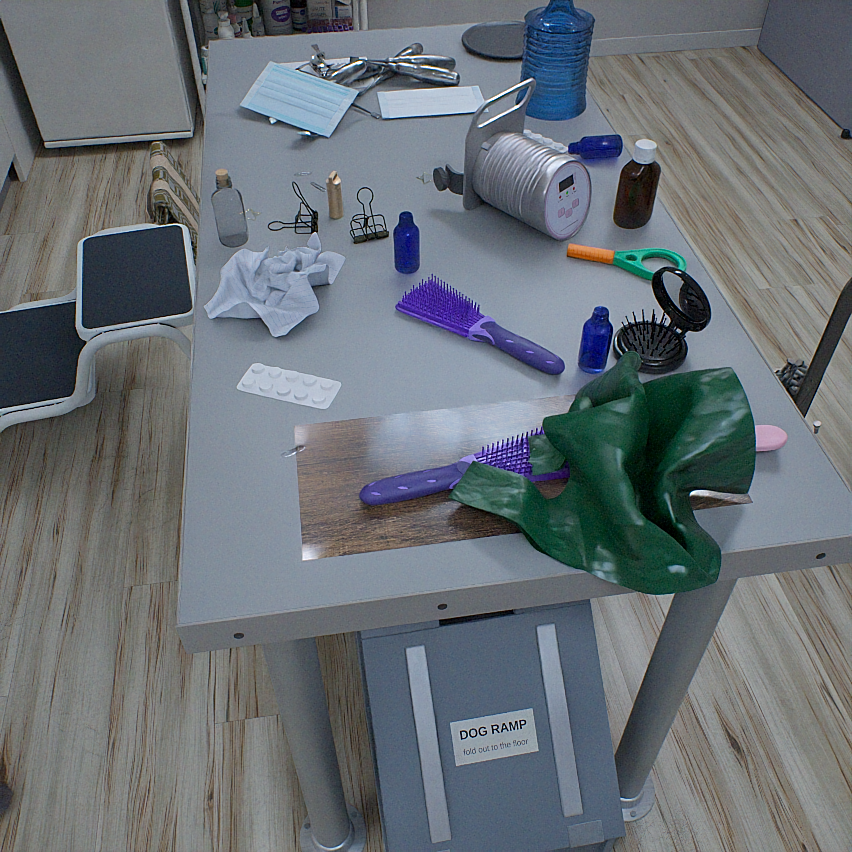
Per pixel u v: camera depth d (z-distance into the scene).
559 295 1.057
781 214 2.745
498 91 1.457
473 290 1.065
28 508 1.911
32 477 1.975
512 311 1.035
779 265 2.549
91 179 2.914
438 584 0.762
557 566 0.775
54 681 1.617
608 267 1.098
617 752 1.373
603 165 1.281
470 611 0.787
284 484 0.844
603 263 1.104
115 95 2.887
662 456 0.766
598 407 0.748
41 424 2.095
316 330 1.011
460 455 0.870
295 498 0.832
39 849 1.408
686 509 0.811
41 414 1.860
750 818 1.438
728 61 3.568
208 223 1.174
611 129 1.360
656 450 0.817
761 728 1.548
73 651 1.662
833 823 1.432
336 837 1.351
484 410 0.915
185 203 2.363
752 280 2.497
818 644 1.666
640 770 1.346
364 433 0.892
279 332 1.004
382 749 1.187
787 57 3.424
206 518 0.815
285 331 0.992
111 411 2.126
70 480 1.968
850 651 1.655
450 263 1.106
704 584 0.742
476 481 0.817
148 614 1.719
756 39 3.662
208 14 2.972
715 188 2.858
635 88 3.392
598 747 1.221
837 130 3.141
